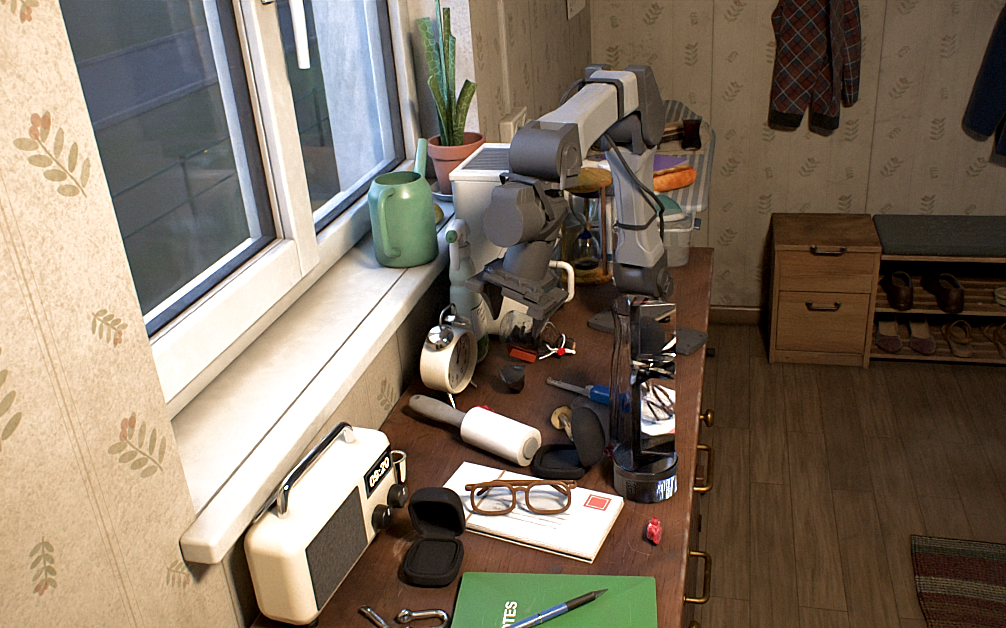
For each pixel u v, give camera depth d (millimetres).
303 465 950
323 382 1115
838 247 2871
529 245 1125
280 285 1241
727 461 2618
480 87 1804
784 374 3041
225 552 871
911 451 2598
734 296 3375
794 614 2066
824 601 2096
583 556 1017
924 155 3004
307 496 956
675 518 1079
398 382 1418
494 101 1911
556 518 1074
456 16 1722
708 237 3302
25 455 669
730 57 3017
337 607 984
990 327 3092
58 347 698
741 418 2817
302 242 1299
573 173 1096
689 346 1443
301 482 980
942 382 2924
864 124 3007
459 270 1399
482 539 1069
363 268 1447
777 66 2928
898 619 2031
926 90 2918
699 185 2214
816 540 2286
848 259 2892
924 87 2915
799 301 2990
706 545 2299
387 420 1326
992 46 2742
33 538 680
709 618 2074
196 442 1010
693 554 1510
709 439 2726
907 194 3070
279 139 1224
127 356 778
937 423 2716
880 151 3031
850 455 2602
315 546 921
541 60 2344
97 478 747
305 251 1309
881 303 2971
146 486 810
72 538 721
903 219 3027
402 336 1428
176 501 856
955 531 2280
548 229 1117
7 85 640
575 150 1103
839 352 3055
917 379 2952
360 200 1589
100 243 740
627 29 3058
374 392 1323
